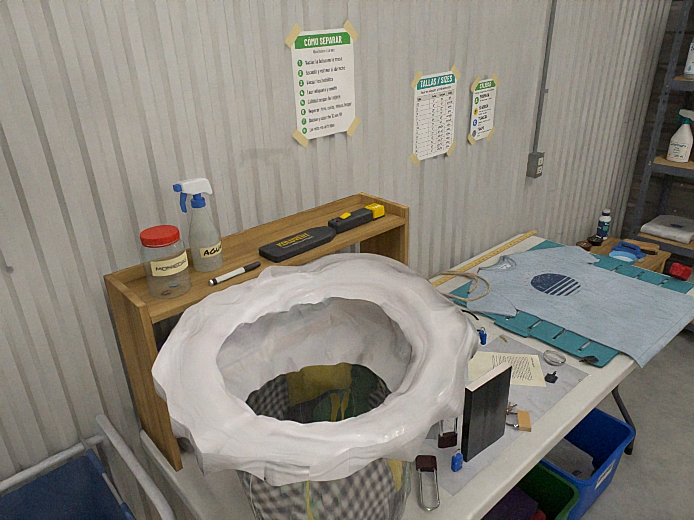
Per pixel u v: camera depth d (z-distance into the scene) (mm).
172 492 1594
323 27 1463
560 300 1894
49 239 1154
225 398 878
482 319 1828
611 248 2851
